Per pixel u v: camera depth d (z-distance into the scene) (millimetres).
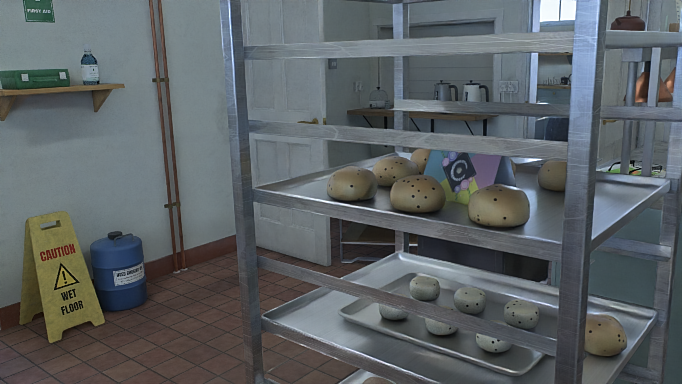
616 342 918
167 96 3722
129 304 3370
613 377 853
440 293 1186
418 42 750
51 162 3262
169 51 3737
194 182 4005
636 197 946
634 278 1919
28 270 3123
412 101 1300
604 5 591
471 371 897
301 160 3935
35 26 3114
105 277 3309
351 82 5138
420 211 880
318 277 947
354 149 5284
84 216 3444
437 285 1144
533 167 1144
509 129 4573
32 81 2926
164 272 3891
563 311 667
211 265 4054
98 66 3398
